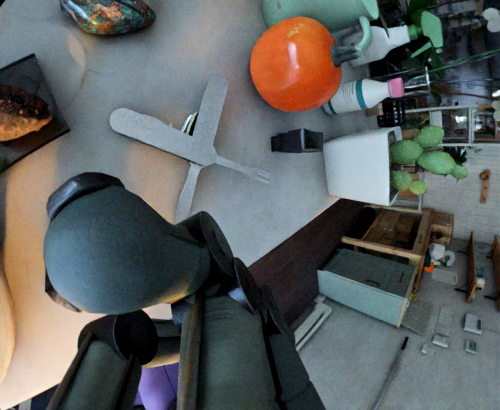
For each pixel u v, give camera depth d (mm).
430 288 1577
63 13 100
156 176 188
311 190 366
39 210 122
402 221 2244
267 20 242
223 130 232
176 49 178
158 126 169
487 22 289
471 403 607
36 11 84
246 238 276
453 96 5321
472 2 1667
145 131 163
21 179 109
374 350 1256
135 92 162
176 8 166
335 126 405
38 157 117
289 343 52
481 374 719
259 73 204
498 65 3105
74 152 136
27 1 74
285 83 194
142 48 156
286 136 259
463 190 1827
